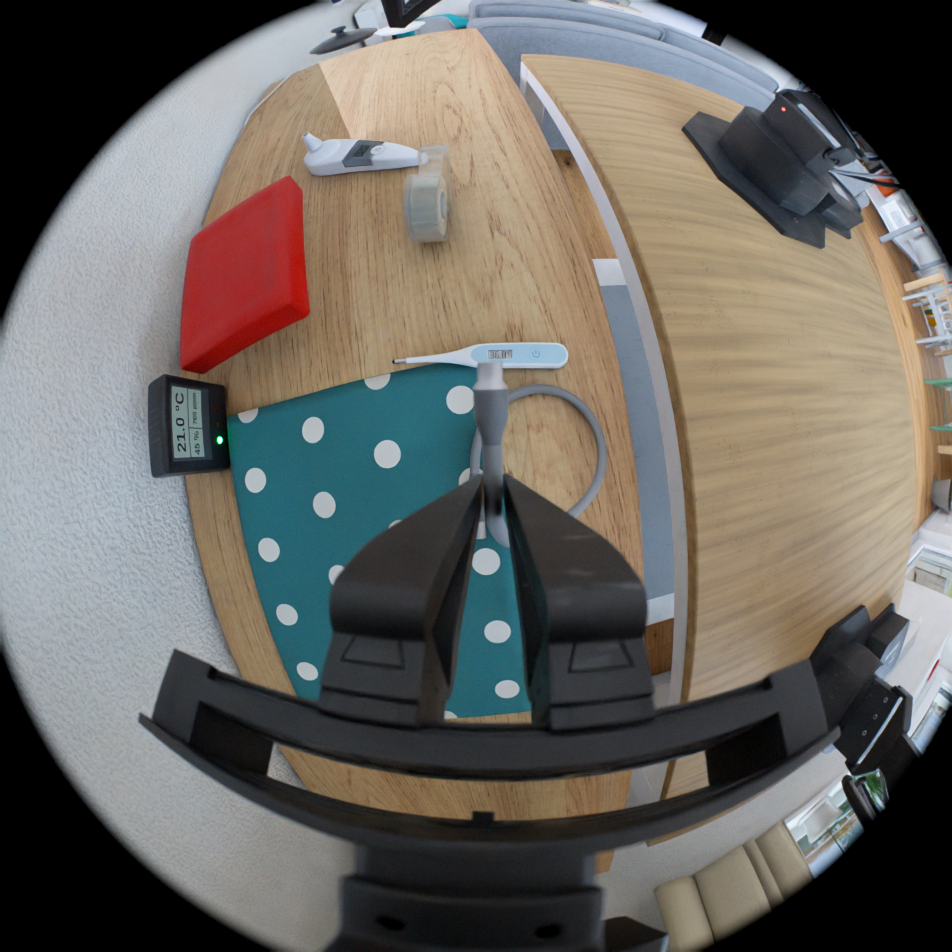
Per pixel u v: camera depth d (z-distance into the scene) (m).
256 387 0.262
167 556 0.244
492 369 0.104
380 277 0.252
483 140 0.234
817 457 0.214
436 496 0.265
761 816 0.331
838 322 0.199
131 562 0.193
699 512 0.221
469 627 0.274
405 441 0.262
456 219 0.245
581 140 0.202
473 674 0.278
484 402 0.106
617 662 0.058
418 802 0.299
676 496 0.251
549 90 0.190
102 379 0.160
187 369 0.199
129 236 0.137
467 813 0.299
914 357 0.889
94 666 0.109
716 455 0.217
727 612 0.227
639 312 0.244
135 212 0.127
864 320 0.194
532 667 0.092
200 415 0.225
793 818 0.242
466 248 0.248
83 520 0.139
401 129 0.233
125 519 0.193
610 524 0.264
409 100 0.226
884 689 0.122
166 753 0.143
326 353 0.258
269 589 0.268
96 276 0.113
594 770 0.052
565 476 0.262
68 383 0.115
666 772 0.260
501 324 0.253
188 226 0.231
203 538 0.277
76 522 0.130
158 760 0.127
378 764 0.054
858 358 0.201
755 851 0.179
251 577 0.278
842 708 0.158
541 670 0.070
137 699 0.144
